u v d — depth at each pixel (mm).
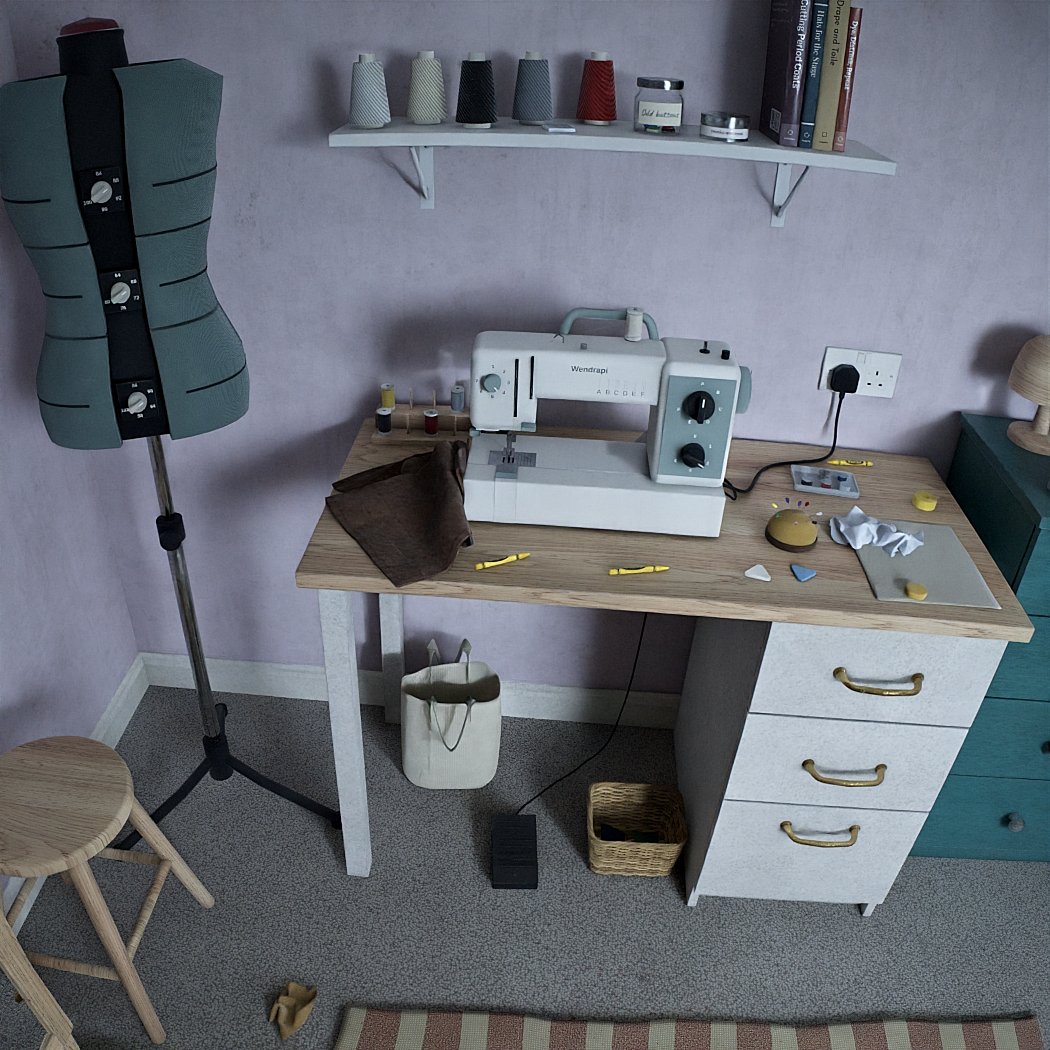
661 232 1479
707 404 1258
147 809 1991
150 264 1233
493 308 1617
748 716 1403
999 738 1527
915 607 1236
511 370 1310
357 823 1732
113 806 1399
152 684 2325
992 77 1203
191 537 2041
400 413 1678
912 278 1436
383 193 1518
